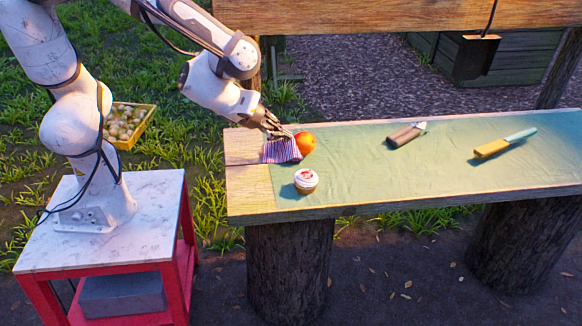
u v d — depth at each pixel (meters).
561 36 2.975
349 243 1.762
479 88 3.104
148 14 0.839
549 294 1.589
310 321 1.451
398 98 2.916
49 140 0.877
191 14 0.838
